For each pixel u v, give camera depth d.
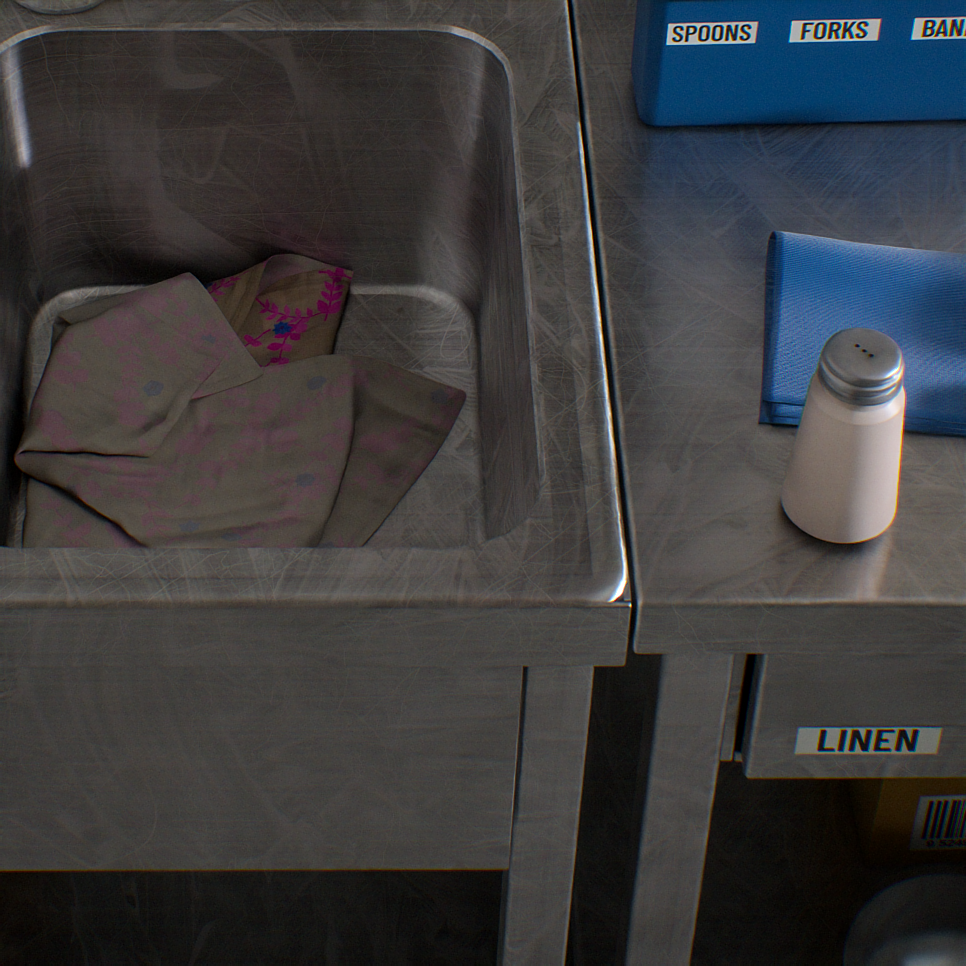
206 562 1.419
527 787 1.531
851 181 1.632
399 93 1.769
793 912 1.971
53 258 1.836
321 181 1.811
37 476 1.723
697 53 1.628
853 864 2.001
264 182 1.811
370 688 1.451
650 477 1.462
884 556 1.423
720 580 1.411
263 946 2.091
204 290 1.834
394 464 1.746
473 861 1.548
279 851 1.541
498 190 1.733
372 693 1.453
